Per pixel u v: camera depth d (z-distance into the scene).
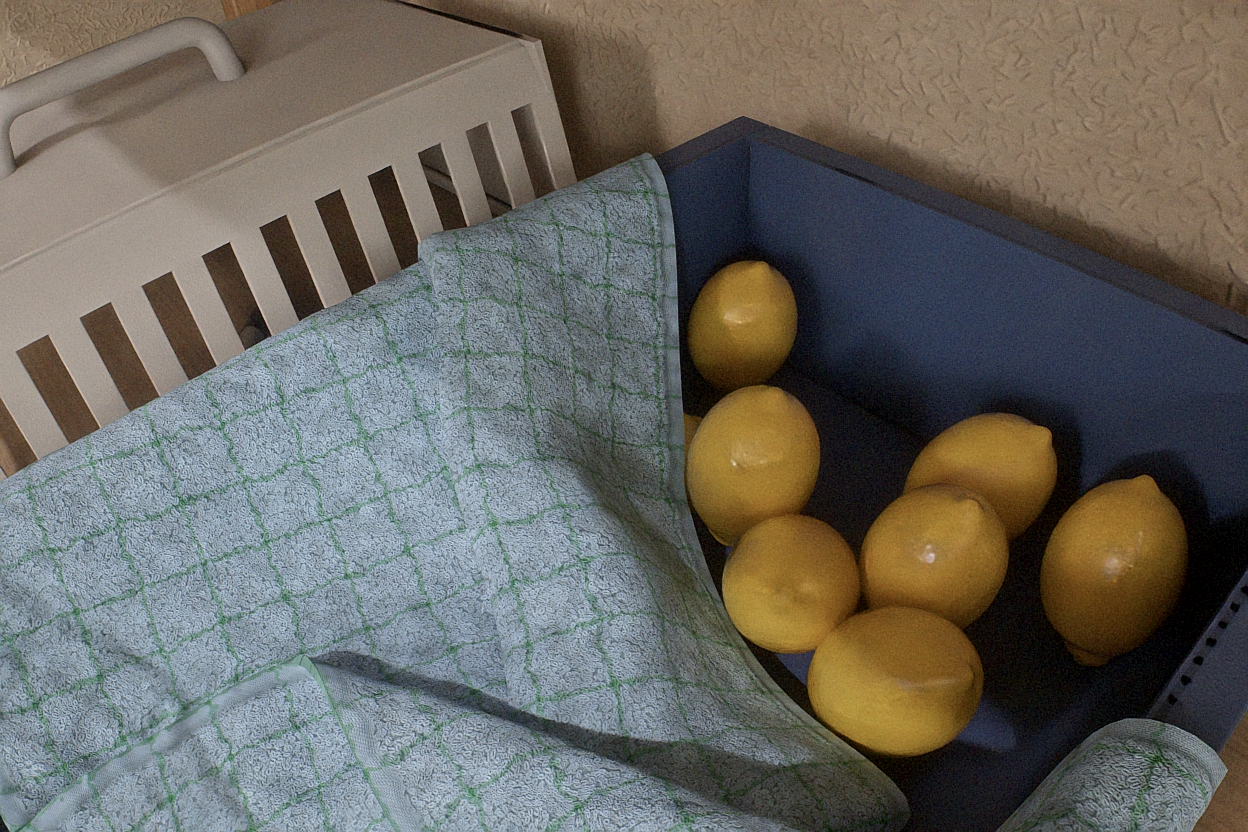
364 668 0.332
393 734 0.280
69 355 0.438
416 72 0.536
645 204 0.450
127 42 0.510
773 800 0.280
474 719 0.281
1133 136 0.416
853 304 0.484
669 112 0.658
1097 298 0.378
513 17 0.738
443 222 0.720
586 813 0.245
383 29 0.603
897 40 0.489
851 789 0.292
